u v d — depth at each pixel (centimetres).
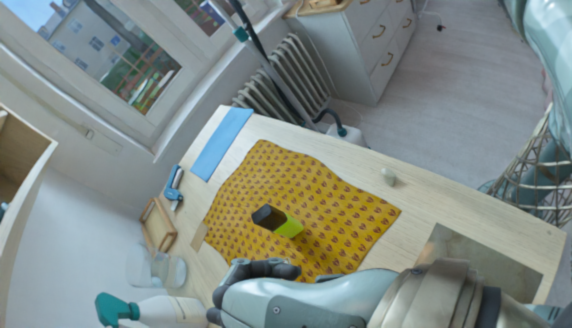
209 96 103.2
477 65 110.3
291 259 41.3
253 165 58.8
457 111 108.3
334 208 41.9
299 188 48.2
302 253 40.8
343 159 45.9
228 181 61.3
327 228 40.7
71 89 65.1
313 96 142.4
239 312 8.5
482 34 115.5
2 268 10.4
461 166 95.6
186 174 75.5
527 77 84.4
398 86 139.2
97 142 72.3
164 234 65.6
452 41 129.3
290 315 7.4
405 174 37.5
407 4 126.7
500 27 107.0
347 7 86.3
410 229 32.8
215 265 50.0
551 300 39.0
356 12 91.6
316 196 45.2
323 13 93.2
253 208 52.2
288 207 47.4
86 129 66.7
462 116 105.3
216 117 82.9
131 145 84.6
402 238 32.8
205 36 98.8
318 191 45.5
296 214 45.6
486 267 22.9
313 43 119.5
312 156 50.5
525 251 19.9
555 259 15.5
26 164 36.1
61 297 25.6
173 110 105.0
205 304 45.9
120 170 84.0
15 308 13.4
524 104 82.3
